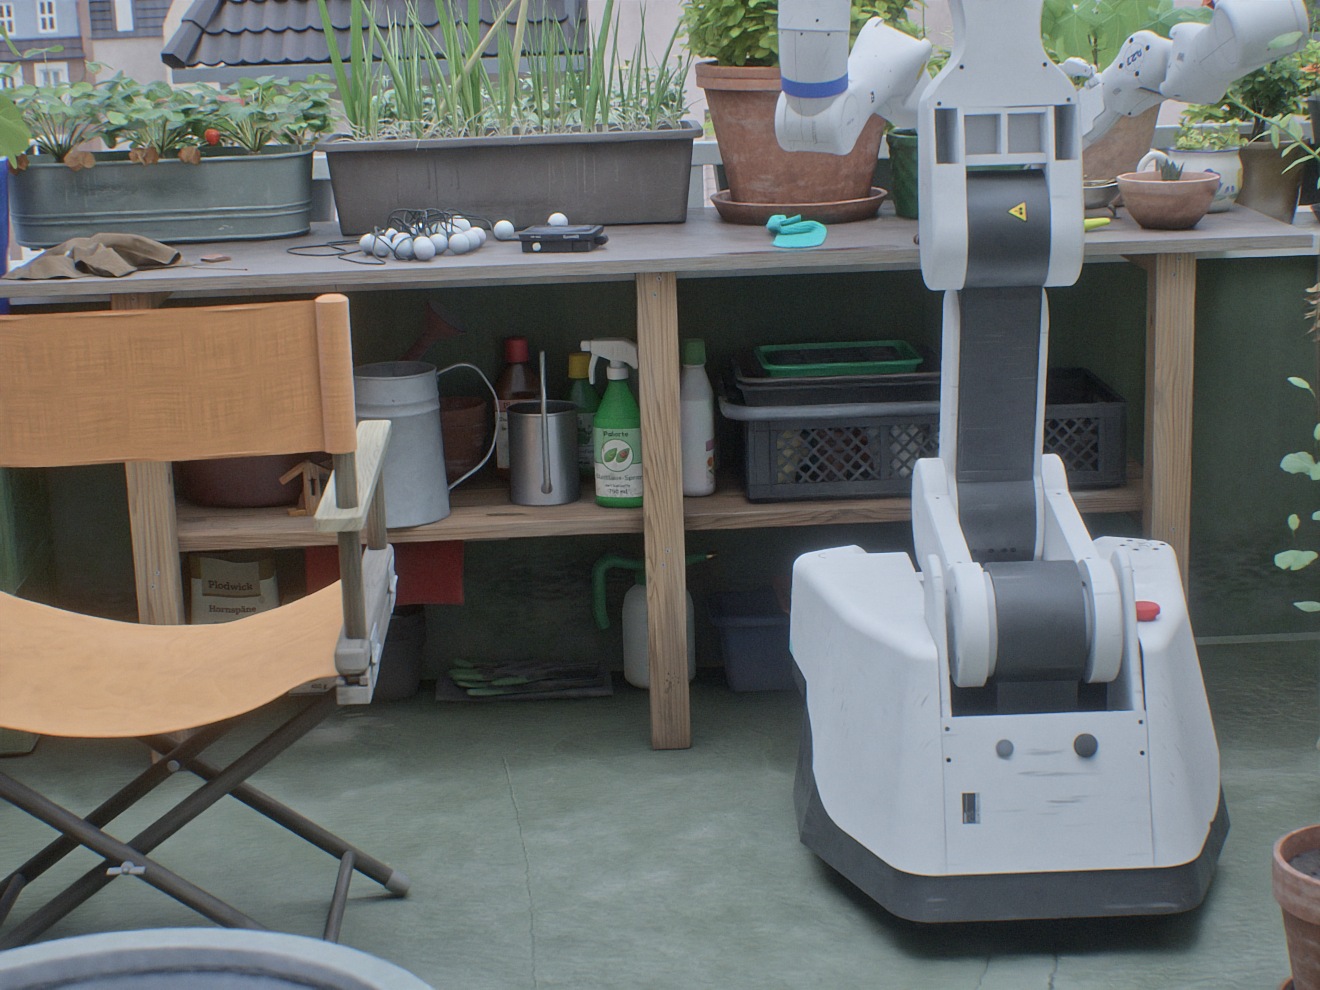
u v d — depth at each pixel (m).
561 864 3.182
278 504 3.712
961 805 2.820
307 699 3.905
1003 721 2.828
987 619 2.816
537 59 3.712
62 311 3.818
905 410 3.551
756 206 3.702
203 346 2.519
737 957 2.877
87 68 3.743
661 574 3.540
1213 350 3.918
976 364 3.083
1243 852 3.142
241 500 3.700
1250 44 2.770
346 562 2.591
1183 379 3.501
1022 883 2.819
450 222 3.608
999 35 2.960
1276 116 3.631
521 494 3.671
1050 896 2.818
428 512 3.575
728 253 3.417
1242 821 3.249
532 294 3.845
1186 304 3.474
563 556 3.956
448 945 2.938
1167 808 2.823
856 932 2.936
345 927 3.001
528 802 3.412
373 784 3.504
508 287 3.841
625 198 3.764
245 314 2.518
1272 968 2.795
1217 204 3.690
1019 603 2.821
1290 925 2.606
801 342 3.884
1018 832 2.818
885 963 2.846
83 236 3.725
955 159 2.994
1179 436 3.523
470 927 2.989
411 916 3.029
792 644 3.288
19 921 3.050
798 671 3.267
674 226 3.747
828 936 2.928
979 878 2.820
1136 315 3.898
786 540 3.966
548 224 3.698
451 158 3.728
